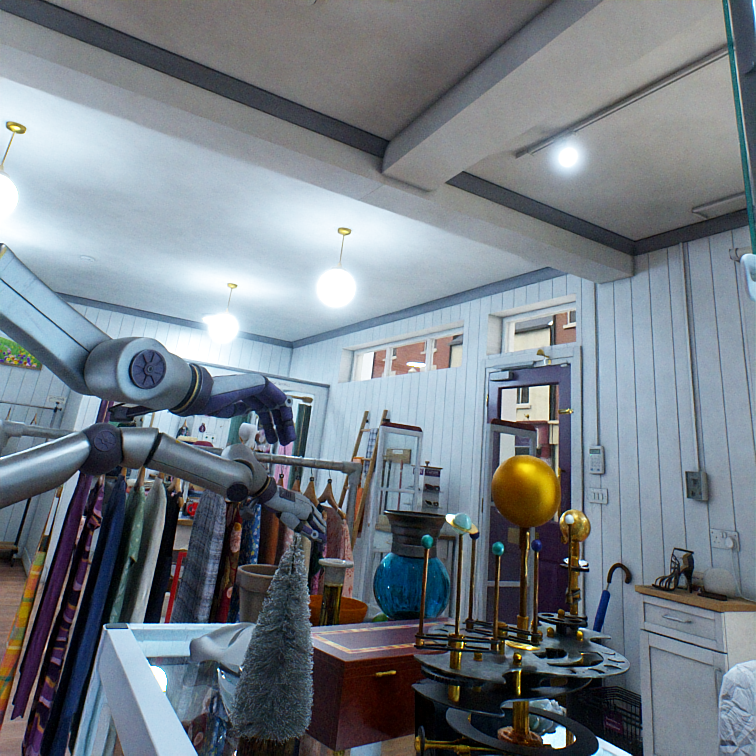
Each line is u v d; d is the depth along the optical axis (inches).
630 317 159.13
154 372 27.70
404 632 31.06
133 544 74.35
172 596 136.87
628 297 161.41
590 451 156.67
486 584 130.81
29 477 41.94
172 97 107.23
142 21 100.00
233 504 84.46
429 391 223.64
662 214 145.63
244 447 53.87
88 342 28.72
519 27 92.22
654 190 135.05
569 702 133.60
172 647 39.88
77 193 171.27
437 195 133.20
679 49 93.02
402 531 38.88
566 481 161.63
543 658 20.06
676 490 136.05
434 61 101.71
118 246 212.11
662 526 136.58
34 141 144.21
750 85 14.03
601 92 104.75
